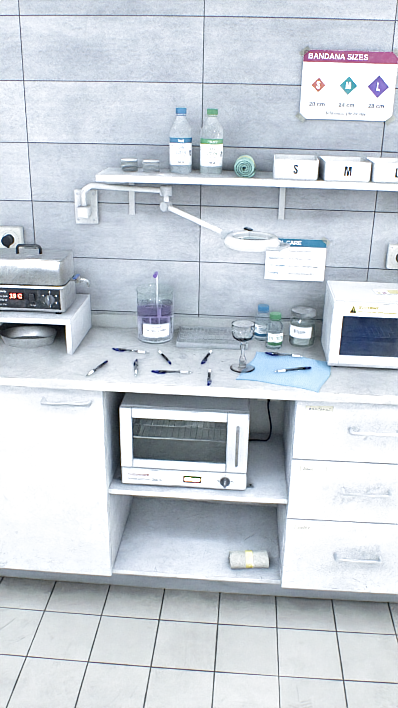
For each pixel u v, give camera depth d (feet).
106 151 7.306
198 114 7.086
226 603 7.711
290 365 7.029
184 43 6.824
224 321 7.900
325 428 6.680
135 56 6.907
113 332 7.868
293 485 6.966
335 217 7.398
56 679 6.648
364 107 6.904
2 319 7.091
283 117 7.033
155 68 6.939
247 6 6.645
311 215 7.409
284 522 7.387
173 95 7.030
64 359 7.076
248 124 7.087
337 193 7.295
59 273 6.990
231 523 8.518
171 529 8.378
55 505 7.294
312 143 7.113
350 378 6.757
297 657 6.979
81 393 6.734
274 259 7.602
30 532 7.466
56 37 6.889
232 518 8.617
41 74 7.043
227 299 7.861
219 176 6.775
